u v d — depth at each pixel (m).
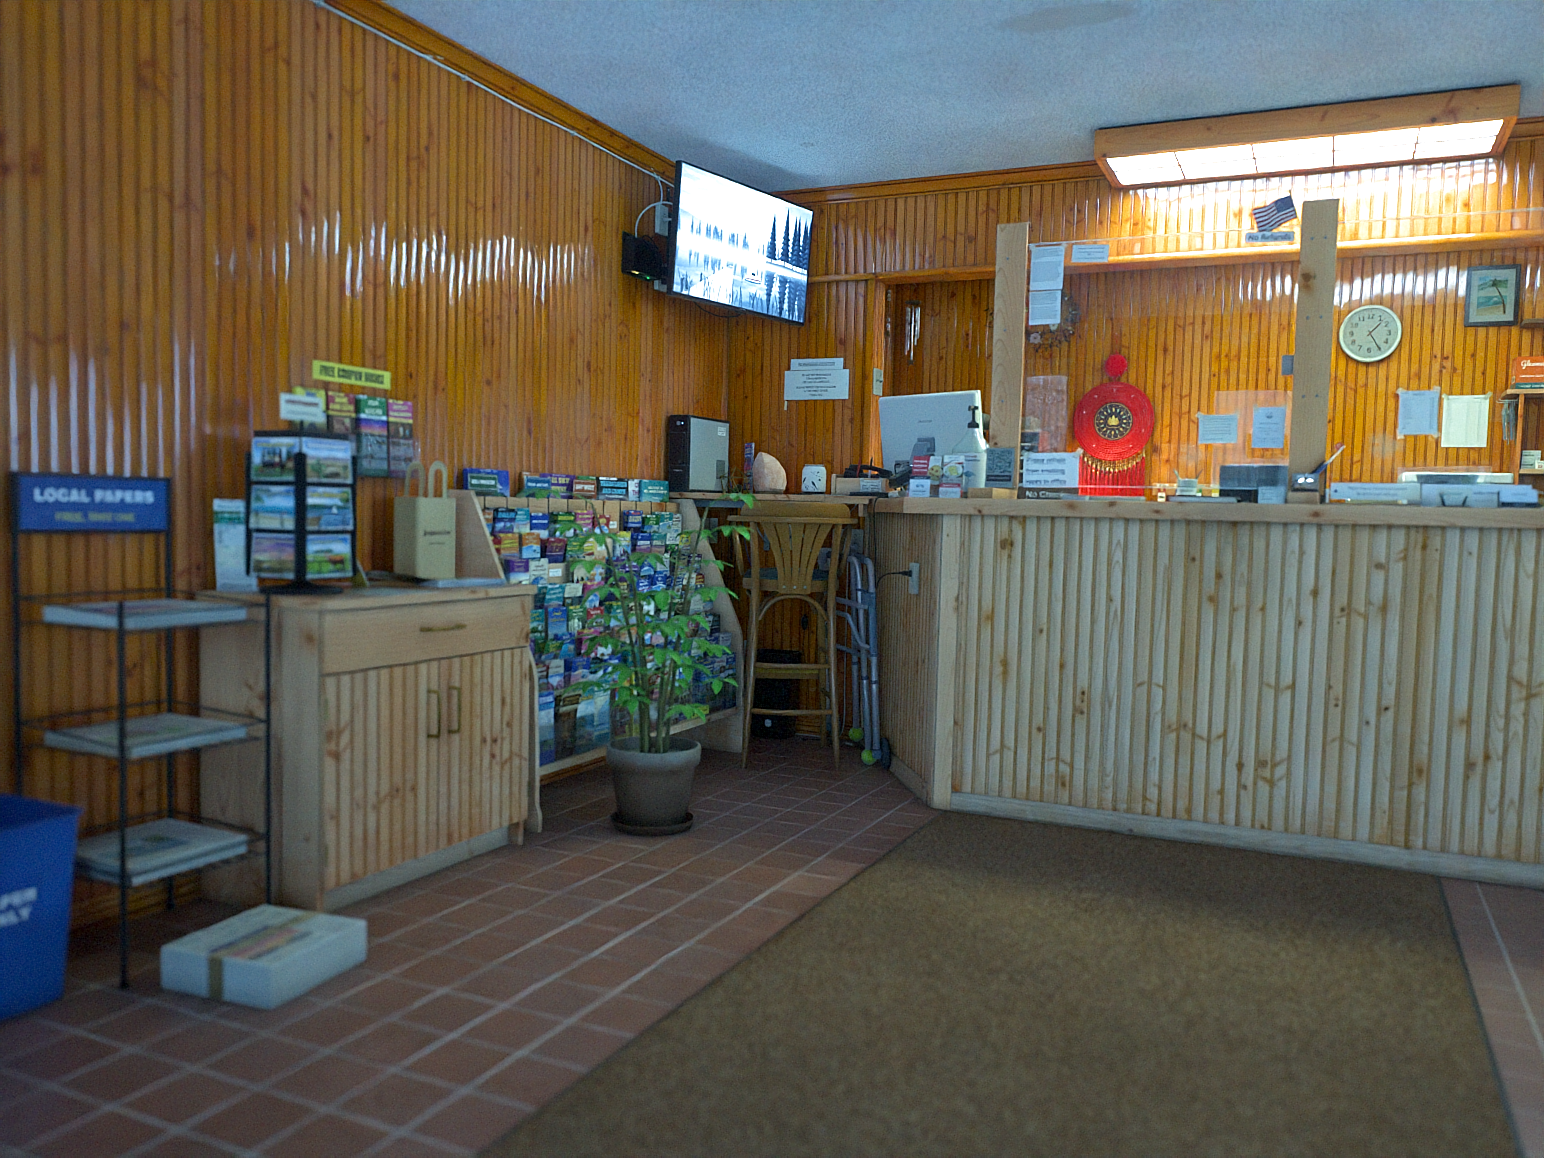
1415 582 3.496
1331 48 3.572
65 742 2.574
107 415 2.755
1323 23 3.395
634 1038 2.285
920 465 4.236
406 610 3.055
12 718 2.592
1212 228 4.615
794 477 5.429
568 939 2.805
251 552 2.969
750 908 3.056
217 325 3.016
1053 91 3.989
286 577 2.901
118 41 2.735
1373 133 4.043
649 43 3.665
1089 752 3.917
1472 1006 2.527
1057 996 2.524
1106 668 3.883
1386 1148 1.939
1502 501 3.397
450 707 3.230
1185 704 3.784
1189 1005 2.495
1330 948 2.850
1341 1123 2.017
